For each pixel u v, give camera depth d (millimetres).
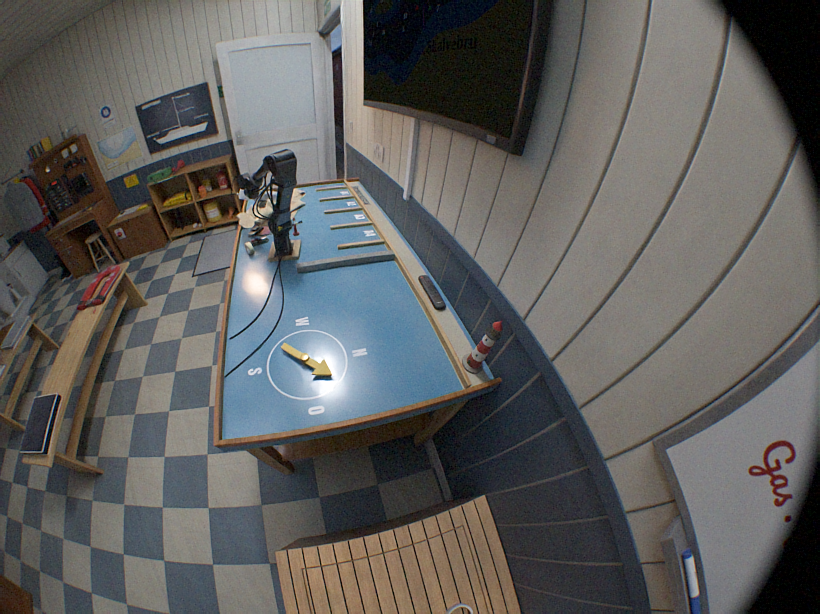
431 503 1043
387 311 841
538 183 384
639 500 193
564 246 367
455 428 934
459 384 658
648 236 194
